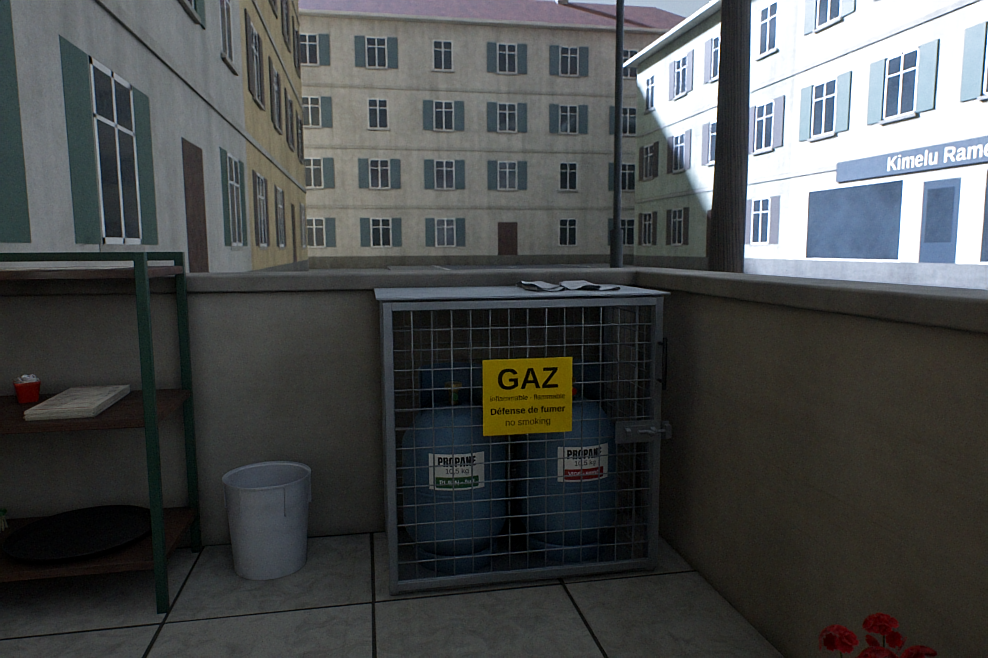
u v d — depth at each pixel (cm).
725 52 450.5
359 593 184.1
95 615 174.1
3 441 200.0
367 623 169.5
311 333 212.5
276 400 212.9
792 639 151.0
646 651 157.0
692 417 194.7
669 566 198.8
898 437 119.1
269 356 211.0
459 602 179.1
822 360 138.4
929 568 113.3
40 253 192.4
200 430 209.7
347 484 219.9
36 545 181.2
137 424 168.3
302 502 195.8
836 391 134.5
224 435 211.2
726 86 451.0
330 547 212.5
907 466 117.3
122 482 207.3
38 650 159.2
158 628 168.3
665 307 210.2
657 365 186.9
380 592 184.8
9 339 197.2
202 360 207.5
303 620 171.0
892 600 121.6
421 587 181.8
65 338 199.9
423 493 190.2
